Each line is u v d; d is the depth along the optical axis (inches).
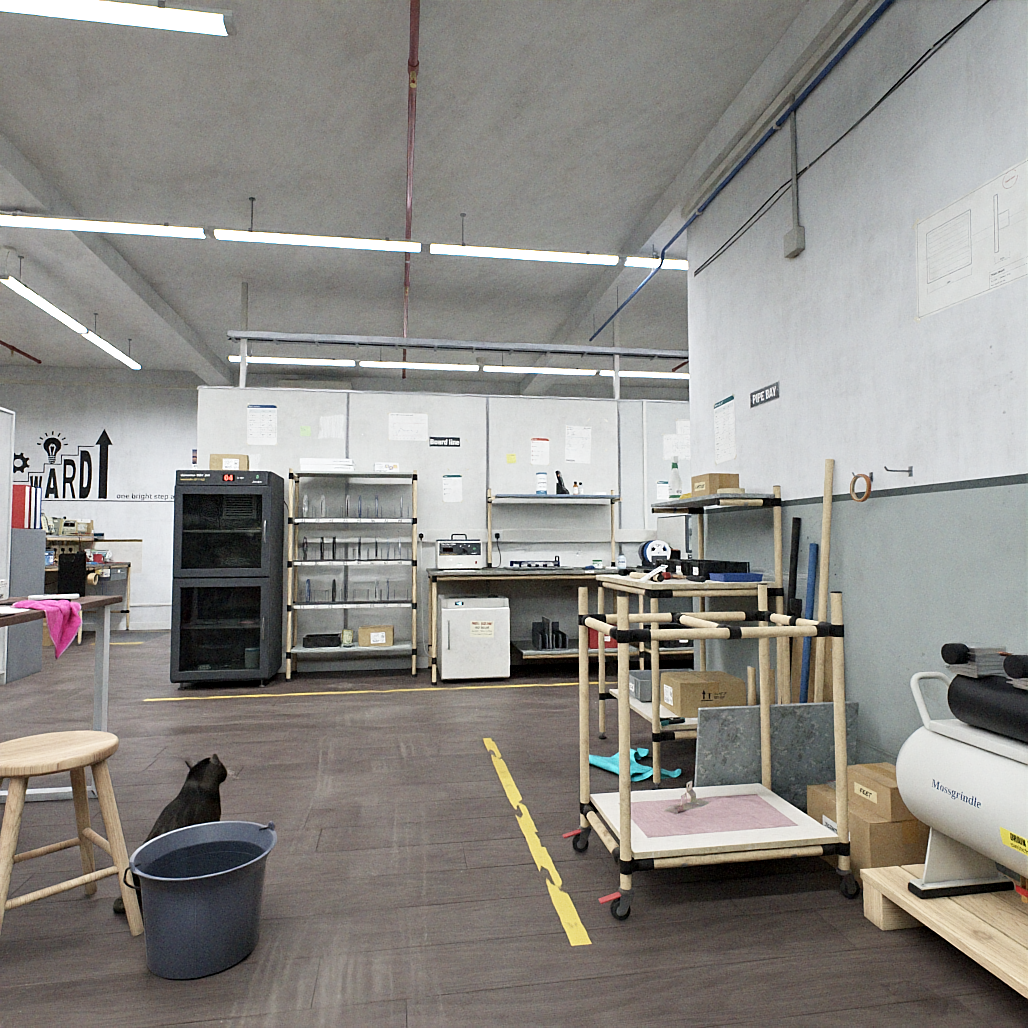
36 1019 54.38
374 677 192.82
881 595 88.08
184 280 204.88
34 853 69.41
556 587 215.71
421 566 206.89
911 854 73.67
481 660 184.75
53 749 66.04
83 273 183.08
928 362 80.48
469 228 171.67
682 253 186.96
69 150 137.11
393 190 153.07
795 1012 54.89
